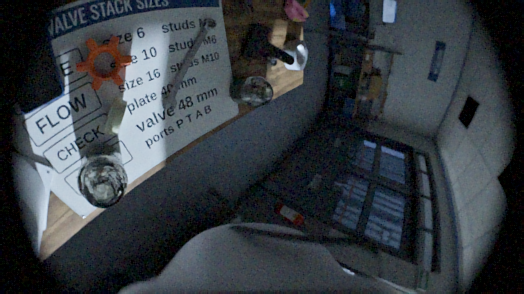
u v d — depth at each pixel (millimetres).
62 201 123
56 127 107
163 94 238
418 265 1015
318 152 2955
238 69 358
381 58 2687
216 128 368
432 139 2625
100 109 158
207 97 316
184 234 1450
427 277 787
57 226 111
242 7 291
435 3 1281
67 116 119
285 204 1856
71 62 103
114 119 148
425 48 1918
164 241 1241
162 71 221
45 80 77
